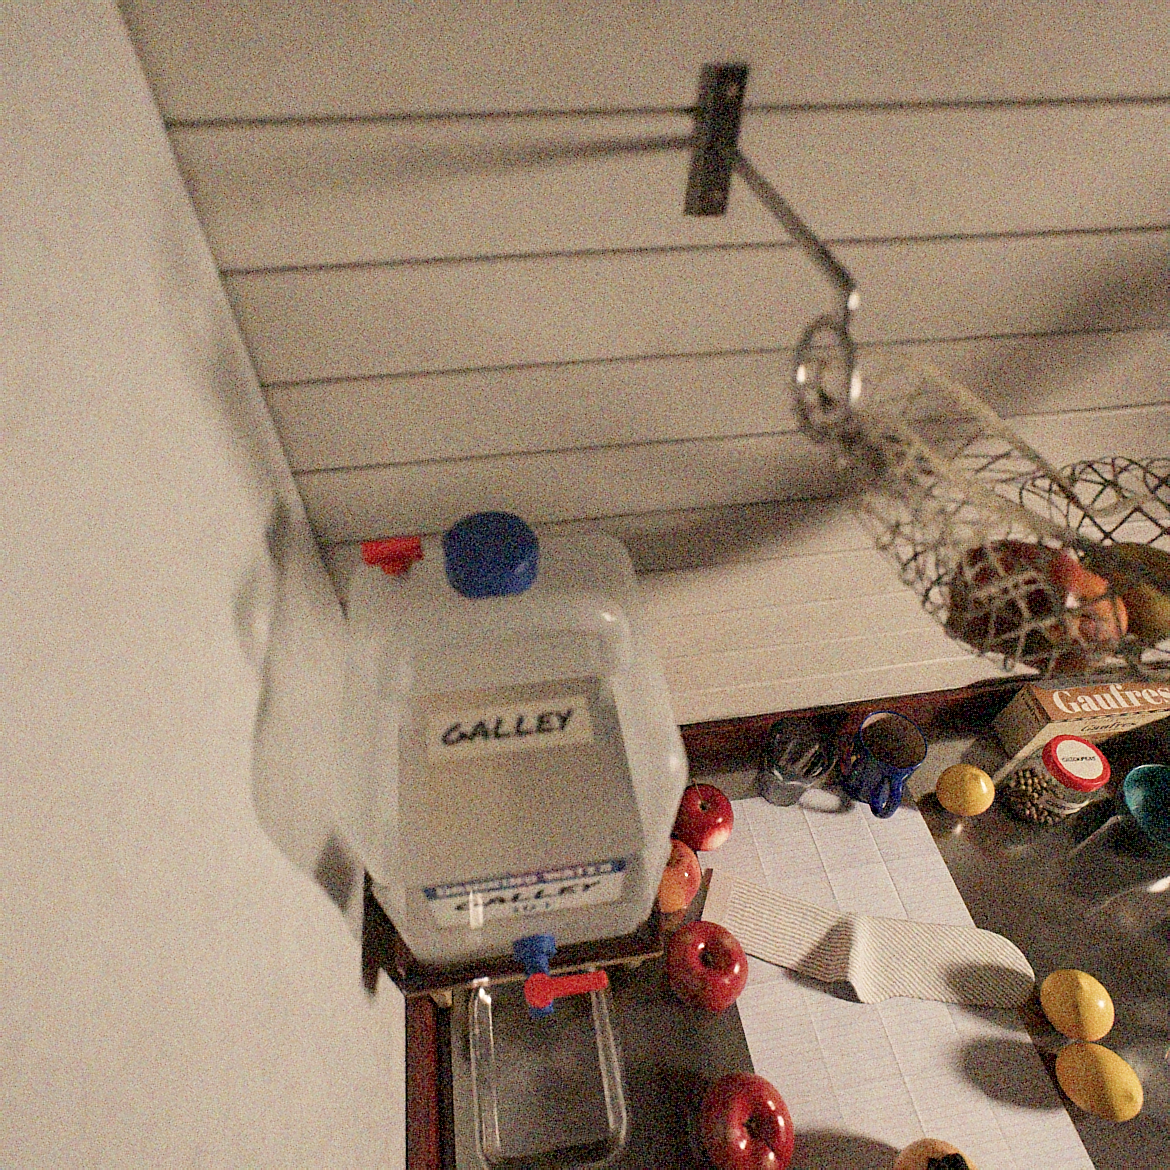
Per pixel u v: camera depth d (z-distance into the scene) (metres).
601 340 0.468
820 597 0.732
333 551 0.575
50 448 0.224
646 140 0.381
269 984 0.359
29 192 0.226
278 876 0.390
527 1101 0.690
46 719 0.208
